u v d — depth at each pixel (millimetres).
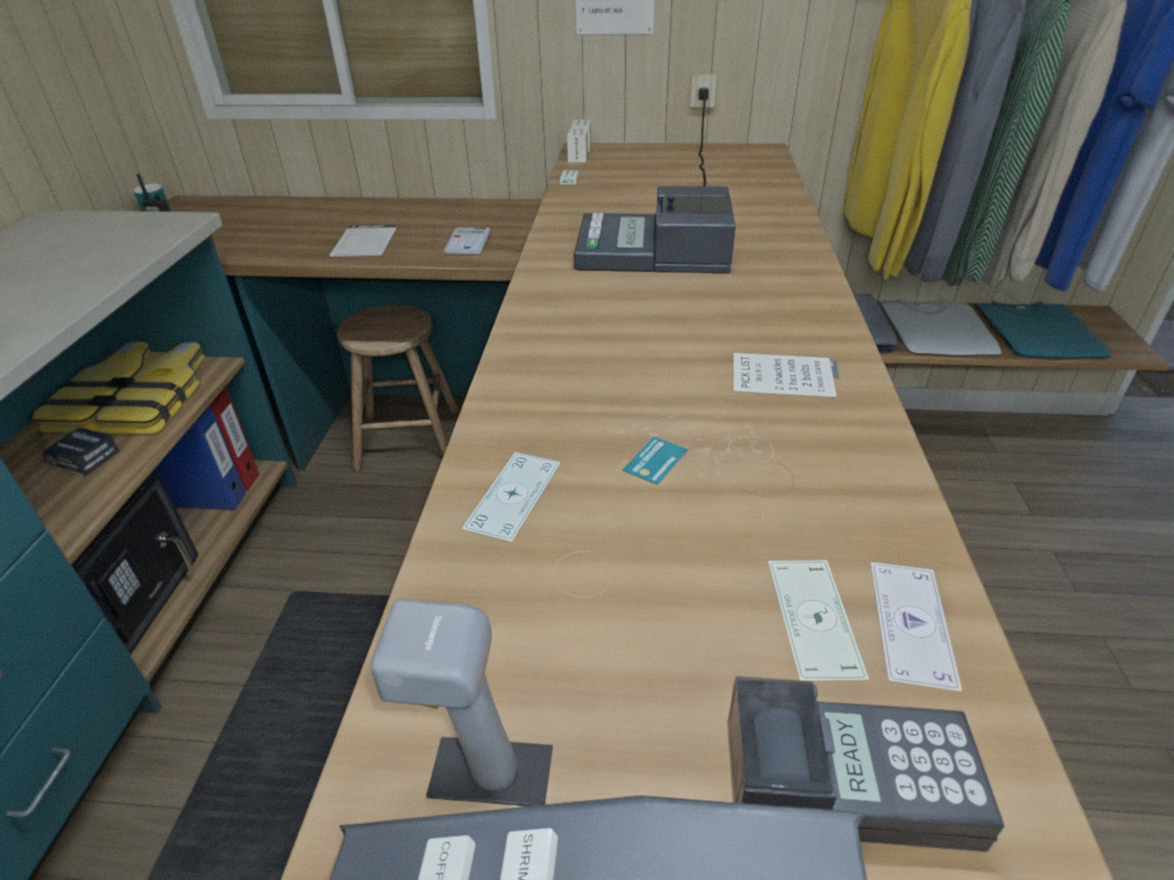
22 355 1279
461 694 514
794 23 1946
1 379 1228
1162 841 1455
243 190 2368
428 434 2577
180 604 1850
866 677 710
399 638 524
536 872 397
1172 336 2990
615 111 2120
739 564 830
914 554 837
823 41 1965
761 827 403
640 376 1147
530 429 1042
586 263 1446
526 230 2080
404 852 445
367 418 2662
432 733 674
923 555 835
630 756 652
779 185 1832
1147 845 1449
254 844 1480
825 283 1391
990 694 693
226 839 1491
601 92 2092
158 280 1939
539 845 408
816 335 1236
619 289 1390
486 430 1043
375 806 621
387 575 2057
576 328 1273
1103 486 2288
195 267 1905
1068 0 1461
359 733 675
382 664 508
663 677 715
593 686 709
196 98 2204
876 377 1130
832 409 1065
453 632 530
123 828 1518
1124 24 1588
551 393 1114
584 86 2087
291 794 1562
